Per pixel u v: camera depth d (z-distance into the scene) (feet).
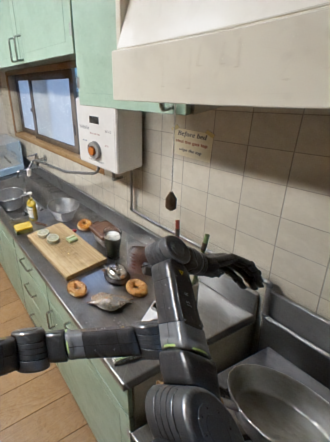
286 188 2.642
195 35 1.222
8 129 10.086
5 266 7.877
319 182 2.432
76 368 4.252
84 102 3.316
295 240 2.699
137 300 3.663
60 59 5.686
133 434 2.917
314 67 0.918
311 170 2.454
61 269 4.342
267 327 3.144
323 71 0.903
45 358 2.283
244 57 1.073
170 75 1.376
